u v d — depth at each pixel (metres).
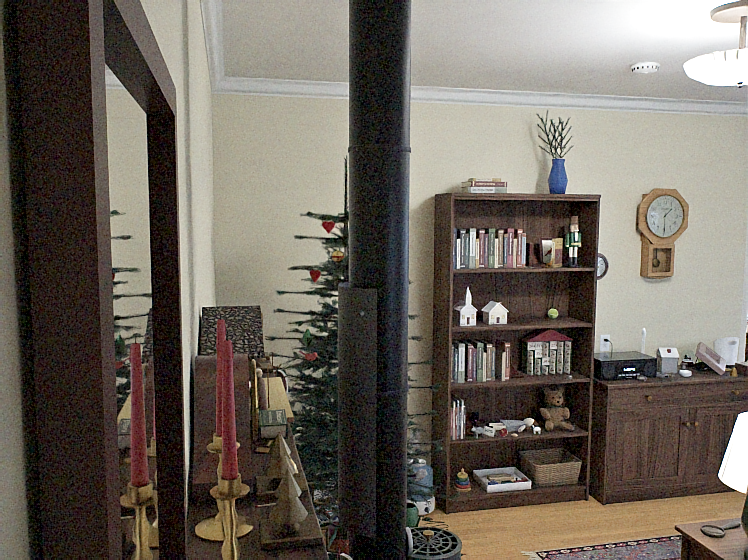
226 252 3.939
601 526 3.891
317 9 2.533
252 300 4.001
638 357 4.269
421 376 4.287
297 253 4.031
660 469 4.248
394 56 1.554
